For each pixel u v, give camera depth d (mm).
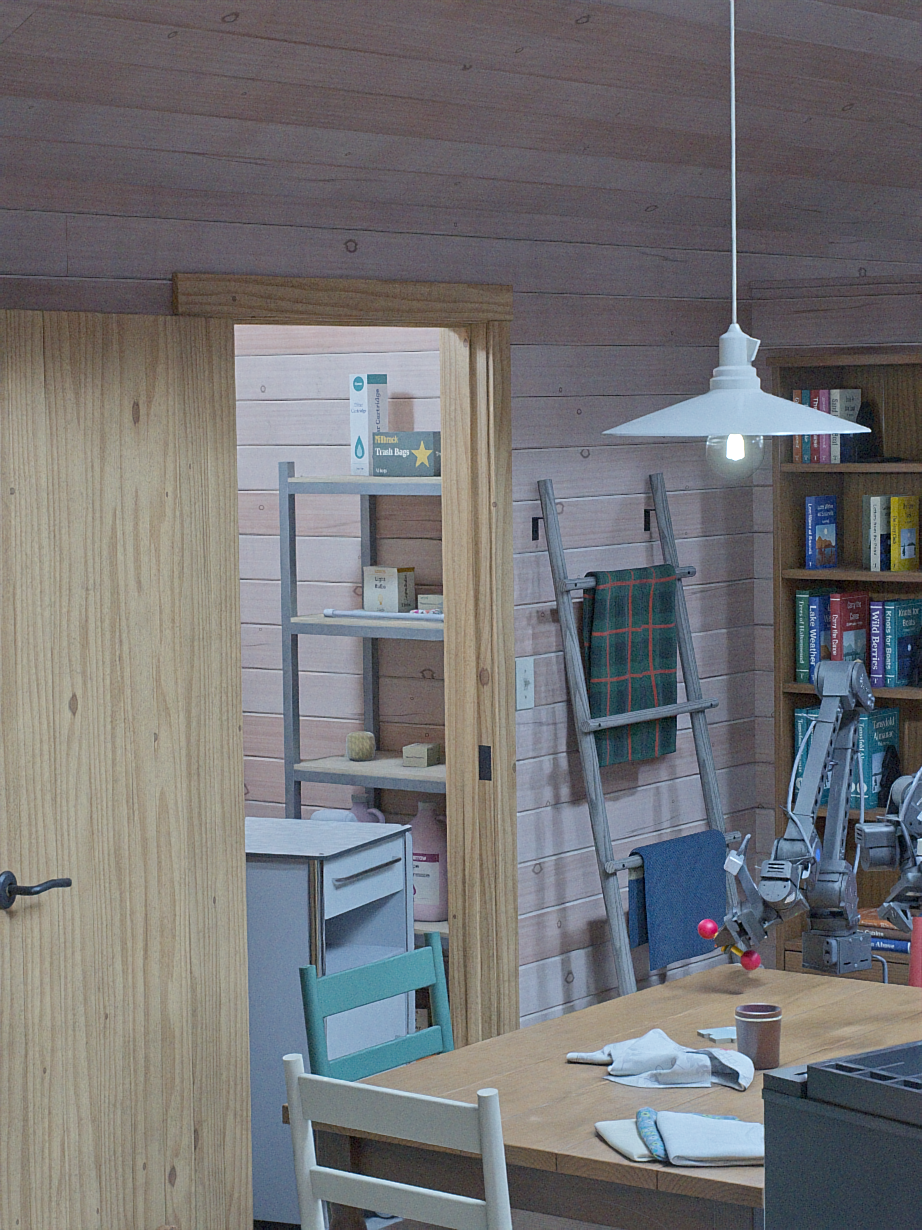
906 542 7012
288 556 7246
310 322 6107
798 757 5286
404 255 6296
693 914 6846
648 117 6434
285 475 7234
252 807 7852
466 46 5675
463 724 6643
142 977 5441
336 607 7630
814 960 5402
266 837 6246
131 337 5366
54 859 5146
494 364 6549
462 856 6685
